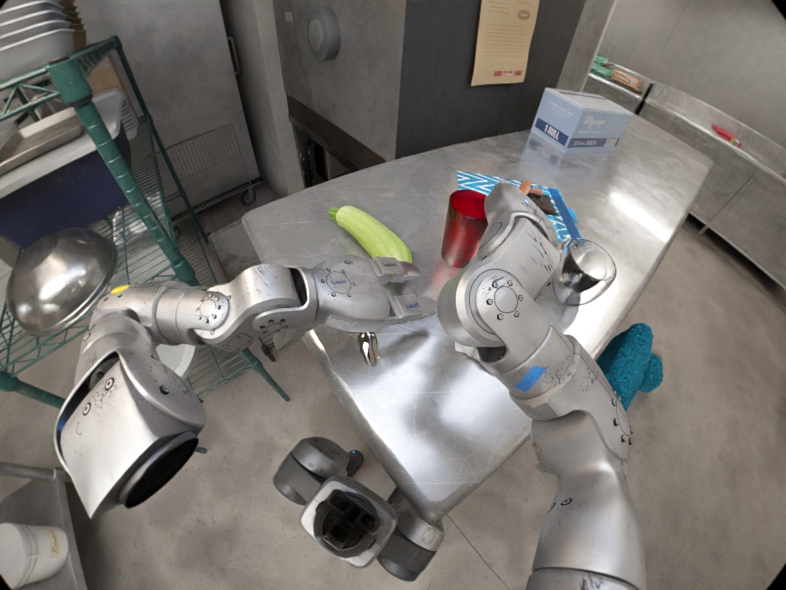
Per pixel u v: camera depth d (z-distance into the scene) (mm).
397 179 623
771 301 1715
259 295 226
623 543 104
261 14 952
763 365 1312
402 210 557
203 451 966
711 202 1966
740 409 1135
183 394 152
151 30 861
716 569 687
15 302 305
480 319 175
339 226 522
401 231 521
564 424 184
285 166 1635
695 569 706
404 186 608
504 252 183
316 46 736
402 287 447
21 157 351
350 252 485
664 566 737
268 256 473
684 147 1181
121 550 716
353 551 301
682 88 2060
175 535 794
